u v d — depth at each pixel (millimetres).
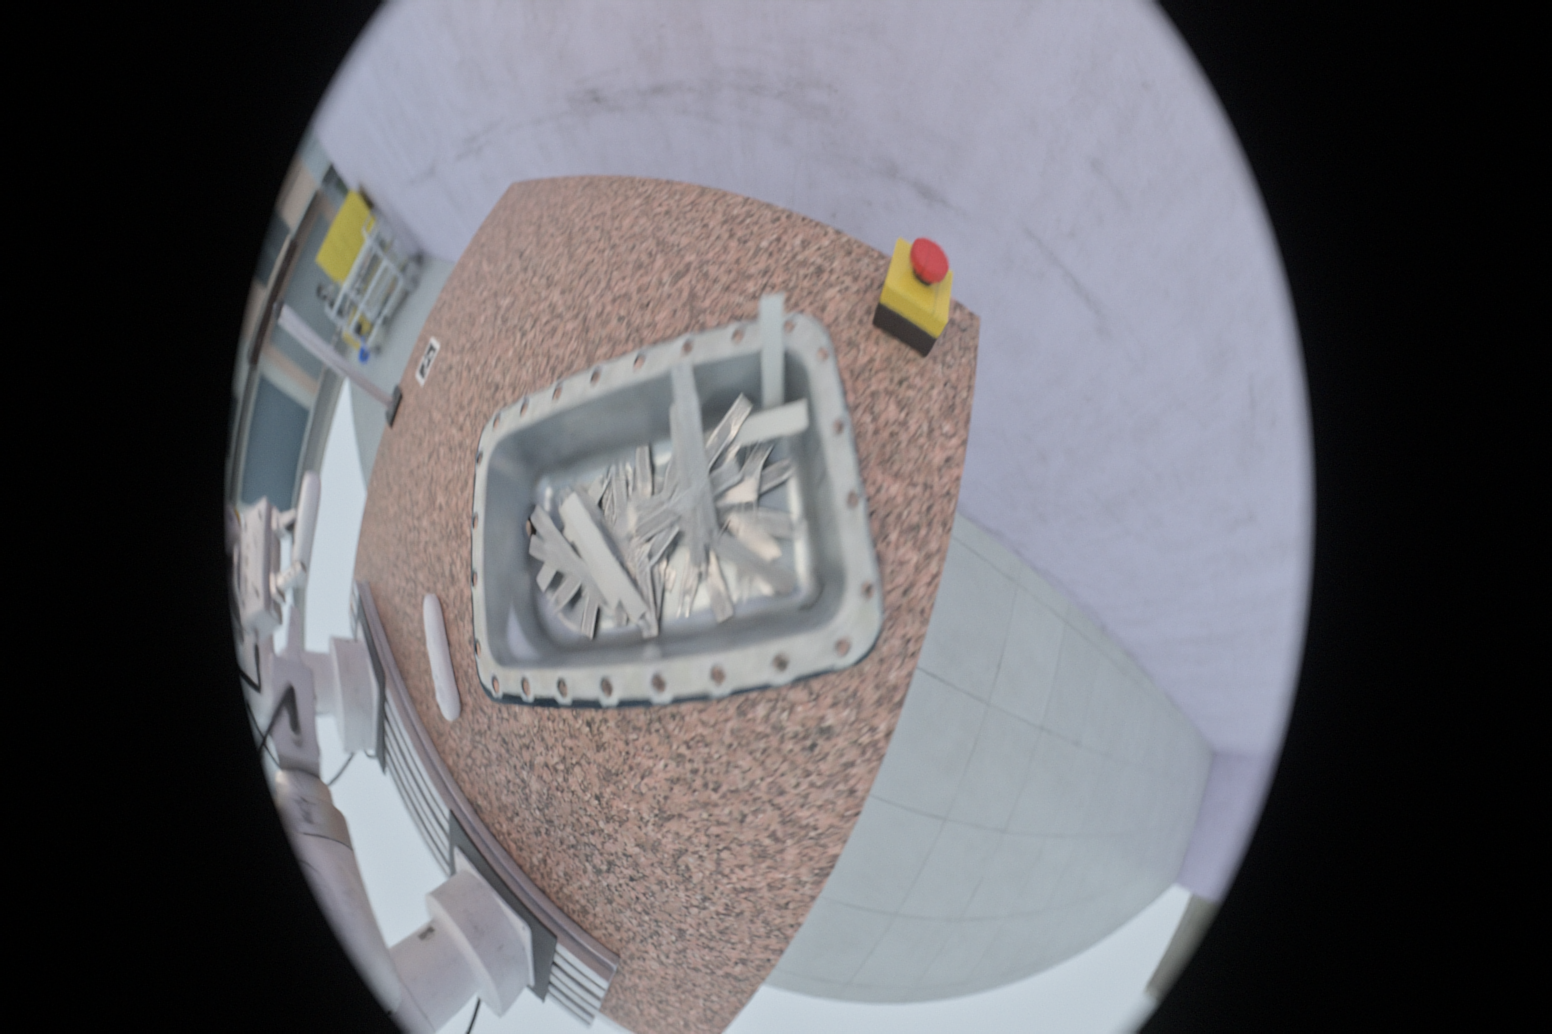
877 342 304
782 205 515
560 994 120
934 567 262
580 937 169
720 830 219
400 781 153
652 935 189
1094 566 720
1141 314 212
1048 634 976
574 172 580
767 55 279
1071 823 768
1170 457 281
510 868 179
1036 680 942
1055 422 507
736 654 173
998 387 562
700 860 212
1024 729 905
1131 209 136
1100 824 723
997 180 274
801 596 255
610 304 315
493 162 549
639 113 412
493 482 203
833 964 724
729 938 192
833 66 265
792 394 251
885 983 675
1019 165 234
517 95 343
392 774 152
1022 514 825
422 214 891
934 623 1001
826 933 766
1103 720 866
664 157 499
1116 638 904
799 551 263
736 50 281
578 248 339
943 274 232
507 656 184
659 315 310
